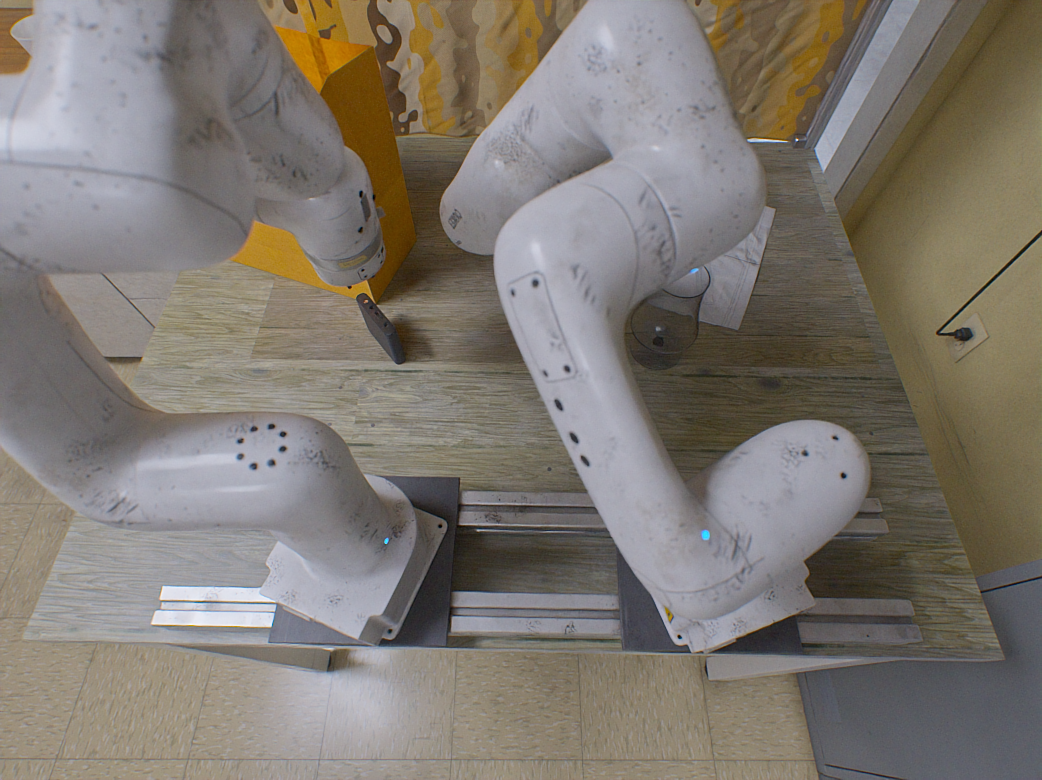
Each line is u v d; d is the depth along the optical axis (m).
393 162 0.735
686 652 0.585
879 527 0.610
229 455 0.340
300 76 0.323
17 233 0.214
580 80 0.310
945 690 0.867
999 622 0.769
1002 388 1.251
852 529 0.609
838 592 0.615
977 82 1.321
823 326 0.795
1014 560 1.219
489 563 0.630
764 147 0.993
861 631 0.558
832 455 0.340
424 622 0.556
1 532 1.535
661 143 0.299
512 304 0.299
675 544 0.301
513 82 0.920
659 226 0.290
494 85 0.921
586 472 0.320
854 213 1.754
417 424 0.718
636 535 0.311
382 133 0.691
